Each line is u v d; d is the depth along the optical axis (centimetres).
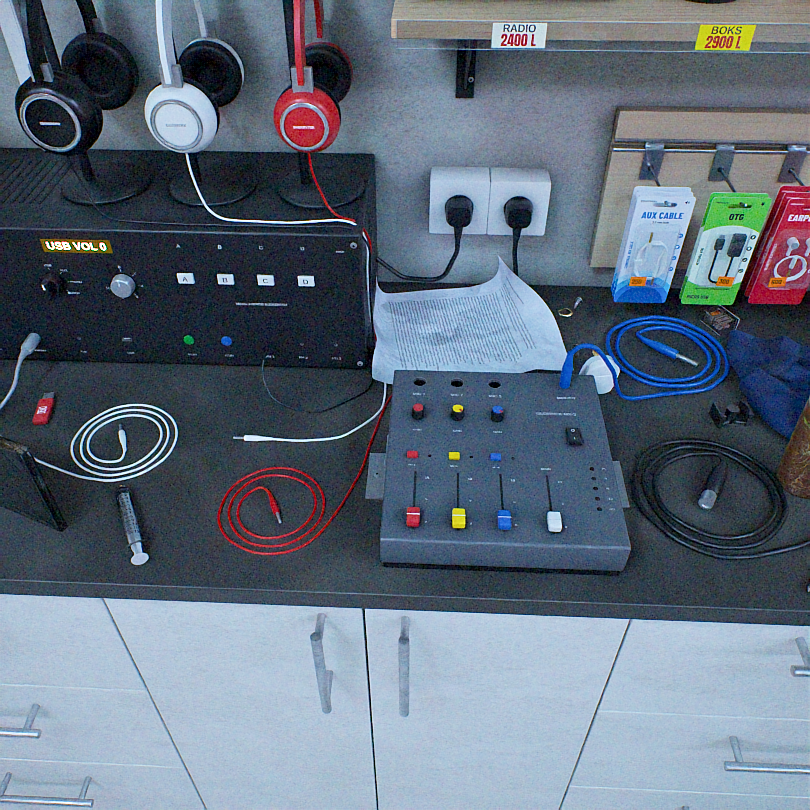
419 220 111.0
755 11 71.2
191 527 82.8
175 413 96.2
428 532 75.7
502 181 101.8
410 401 90.0
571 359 88.6
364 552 80.3
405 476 81.2
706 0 72.7
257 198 94.5
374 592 76.6
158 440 92.7
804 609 74.9
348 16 92.5
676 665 86.9
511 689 92.7
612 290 107.1
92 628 87.6
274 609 82.9
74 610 85.1
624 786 111.3
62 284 94.0
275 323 97.3
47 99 80.7
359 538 81.6
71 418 95.6
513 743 103.2
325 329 97.5
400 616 82.6
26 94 80.6
